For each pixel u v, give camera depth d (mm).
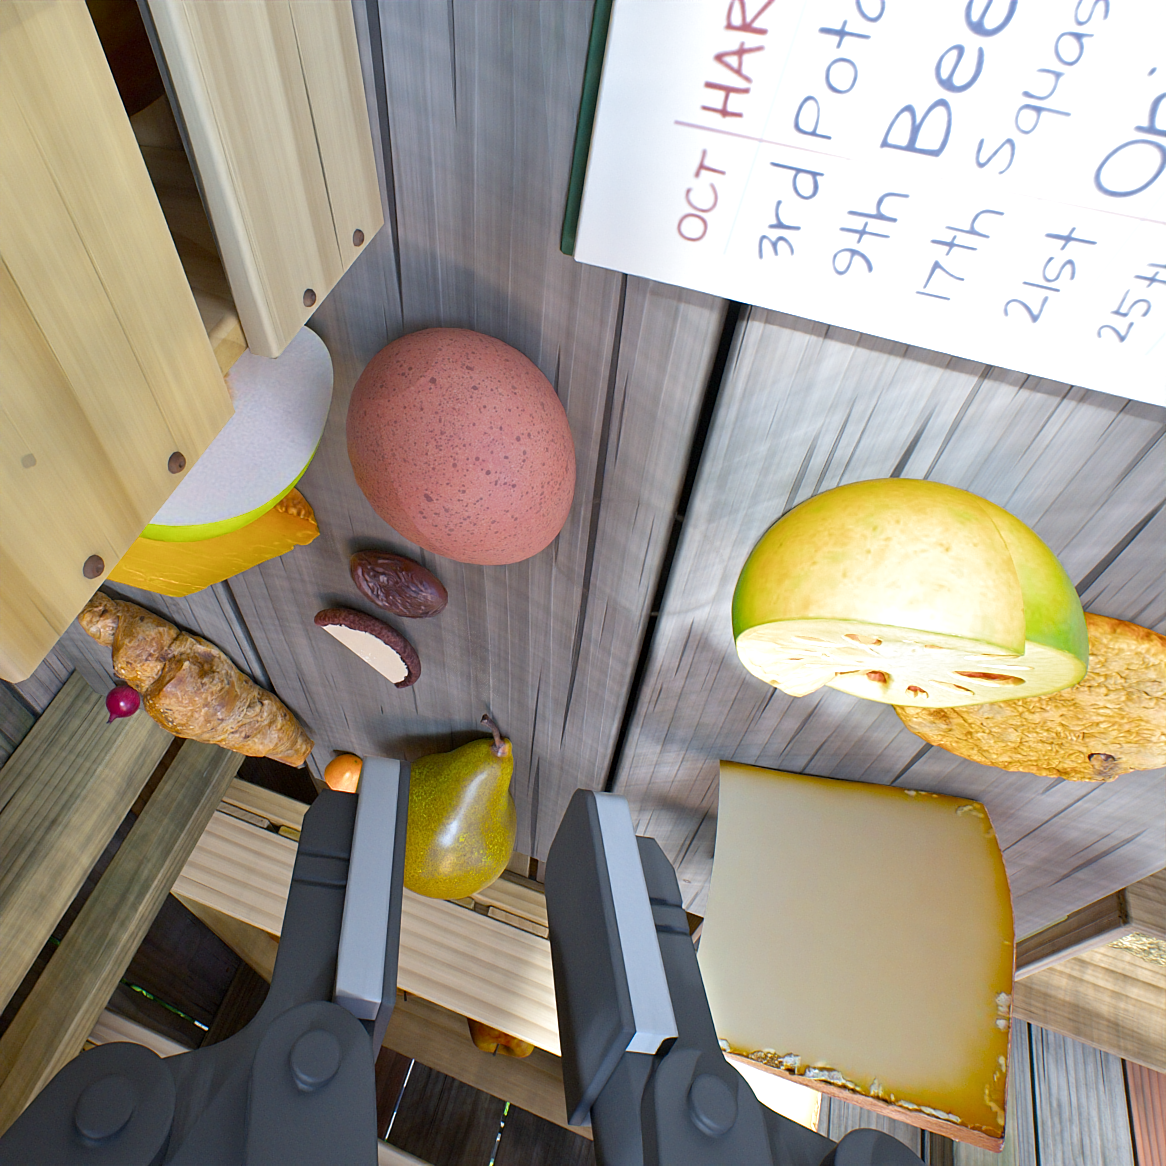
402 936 652
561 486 223
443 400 202
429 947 646
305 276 175
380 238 228
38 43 102
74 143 111
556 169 195
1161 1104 1130
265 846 700
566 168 194
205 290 173
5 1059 574
